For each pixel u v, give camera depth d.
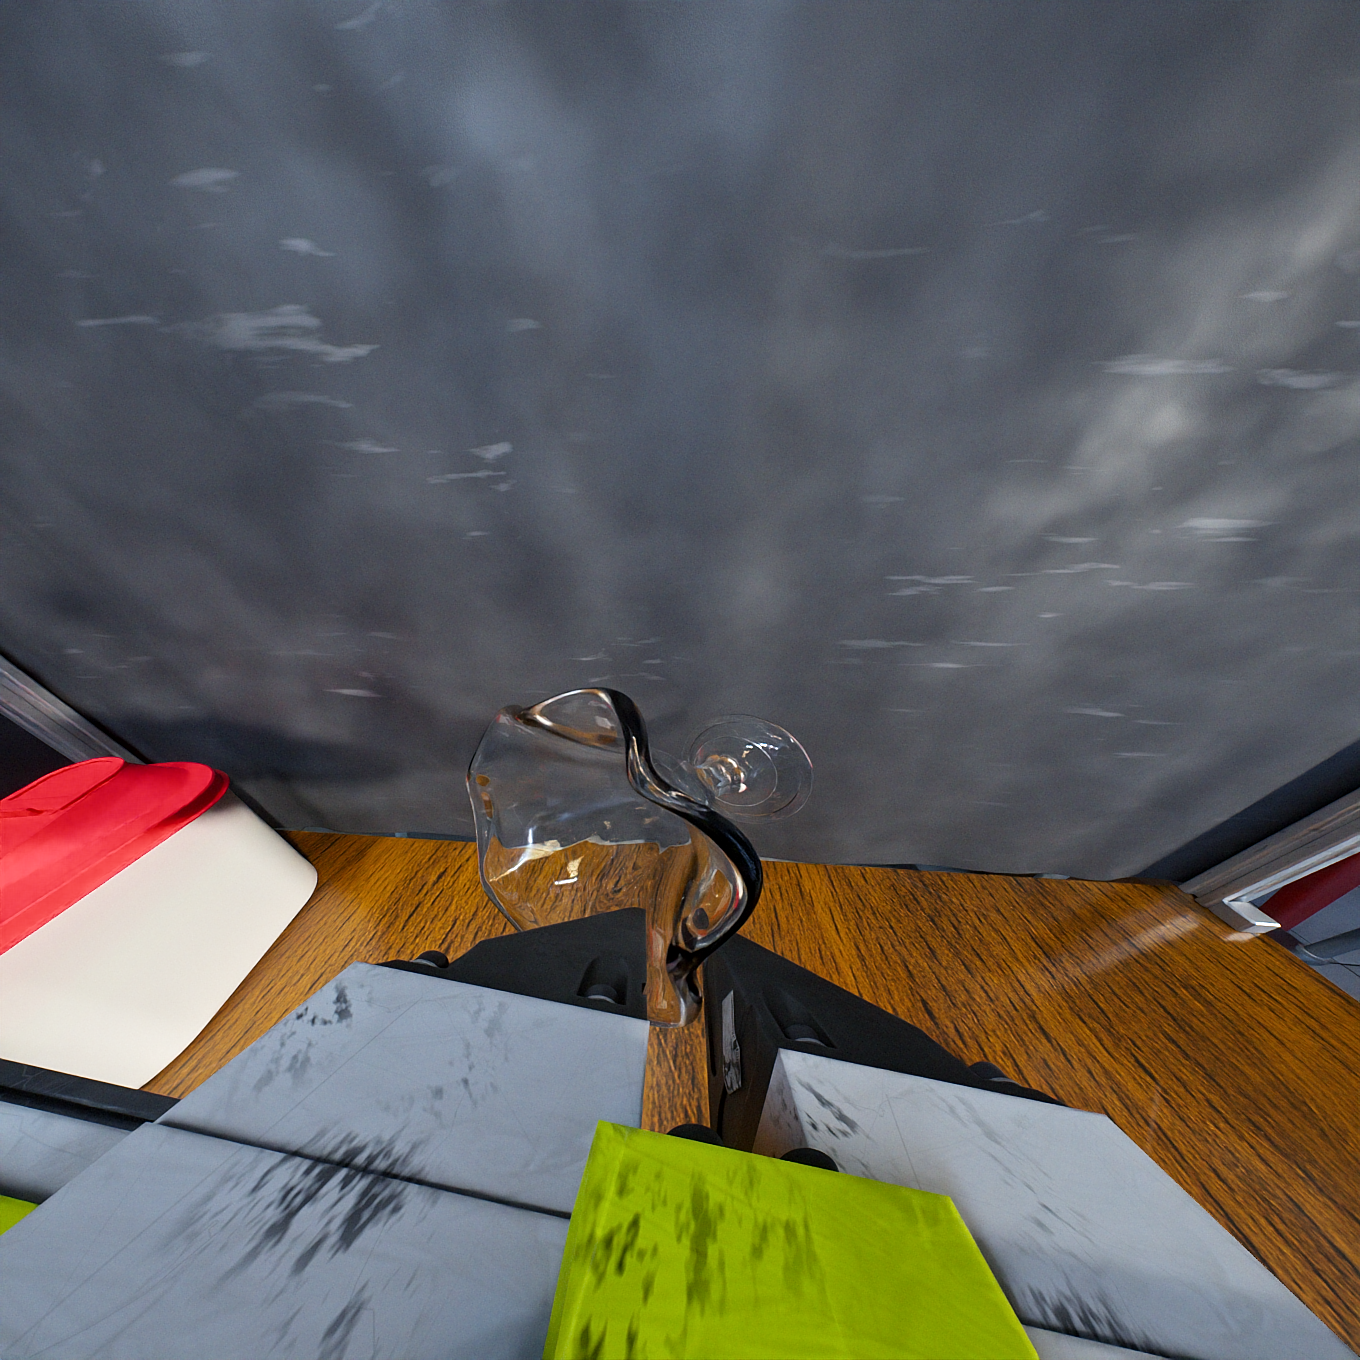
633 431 0.148
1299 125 0.094
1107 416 0.131
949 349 0.125
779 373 0.132
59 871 0.177
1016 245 0.110
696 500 0.159
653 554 0.177
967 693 0.208
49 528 0.192
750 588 0.181
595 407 0.145
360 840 0.361
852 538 0.165
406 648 0.220
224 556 0.198
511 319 0.129
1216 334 0.117
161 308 0.137
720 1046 0.068
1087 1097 0.194
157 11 0.097
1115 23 0.088
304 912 0.293
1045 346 0.121
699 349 0.130
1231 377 0.123
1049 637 0.185
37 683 0.264
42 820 0.191
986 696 0.209
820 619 0.191
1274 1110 0.189
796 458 0.148
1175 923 0.278
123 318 0.141
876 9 0.090
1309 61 0.089
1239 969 0.249
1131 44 0.090
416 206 0.117
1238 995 0.235
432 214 0.117
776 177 0.105
